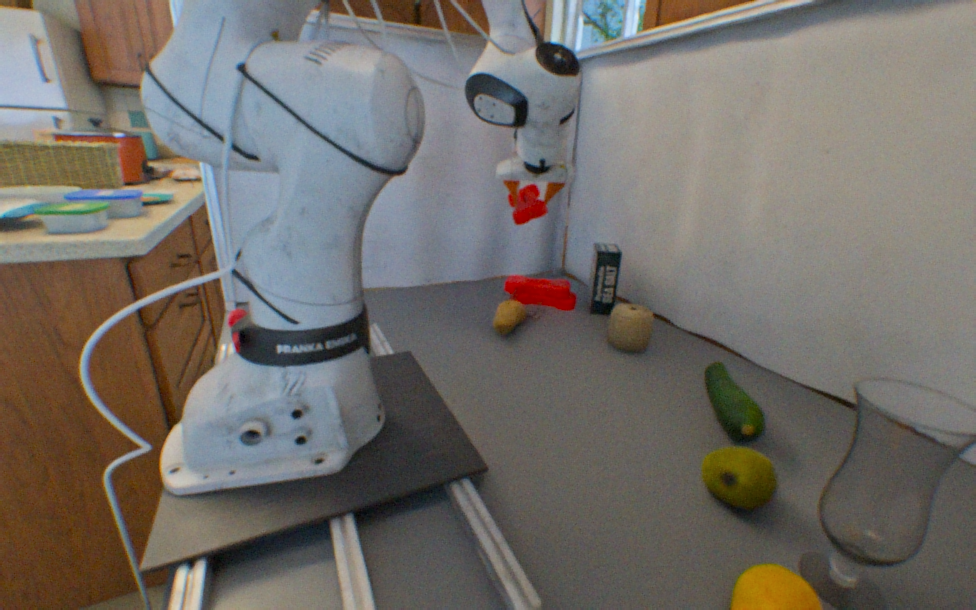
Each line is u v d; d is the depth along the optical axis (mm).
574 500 451
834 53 613
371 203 418
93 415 956
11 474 930
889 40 563
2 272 817
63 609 1068
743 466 421
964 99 506
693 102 828
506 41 701
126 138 1594
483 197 1101
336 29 860
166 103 368
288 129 348
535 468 494
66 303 872
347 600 324
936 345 558
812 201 659
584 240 1163
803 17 642
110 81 2835
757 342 757
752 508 427
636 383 682
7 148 1235
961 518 448
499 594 352
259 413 422
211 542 359
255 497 405
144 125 3204
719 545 406
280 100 340
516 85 665
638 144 957
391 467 449
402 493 418
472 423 569
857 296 626
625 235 1034
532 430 560
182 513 385
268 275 399
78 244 825
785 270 703
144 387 979
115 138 1558
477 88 679
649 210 949
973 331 521
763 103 715
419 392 585
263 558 377
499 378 681
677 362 755
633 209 998
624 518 432
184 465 430
